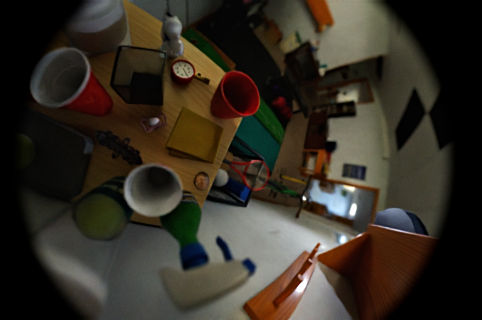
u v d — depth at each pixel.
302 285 0.152
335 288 0.148
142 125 0.162
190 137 0.225
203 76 0.230
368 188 1.521
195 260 0.084
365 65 2.009
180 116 0.203
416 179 0.477
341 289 0.140
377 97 1.677
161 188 0.190
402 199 0.679
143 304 0.057
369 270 0.118
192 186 0.255
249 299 0.119
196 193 0.263
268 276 0.190
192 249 0.093
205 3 0.547
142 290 0.073
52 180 0.065
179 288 0.052
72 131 0.080
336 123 2.652
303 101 1.703
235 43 1.159
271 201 2.164
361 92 3.712
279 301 0.104
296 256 0.312
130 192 0.107
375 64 1.317
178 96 0.206
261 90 1.579
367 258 0.155
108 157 0.140
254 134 1.582
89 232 0.054
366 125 1.886
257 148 1.657
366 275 0.117
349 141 2.202
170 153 0.207
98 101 0.088
